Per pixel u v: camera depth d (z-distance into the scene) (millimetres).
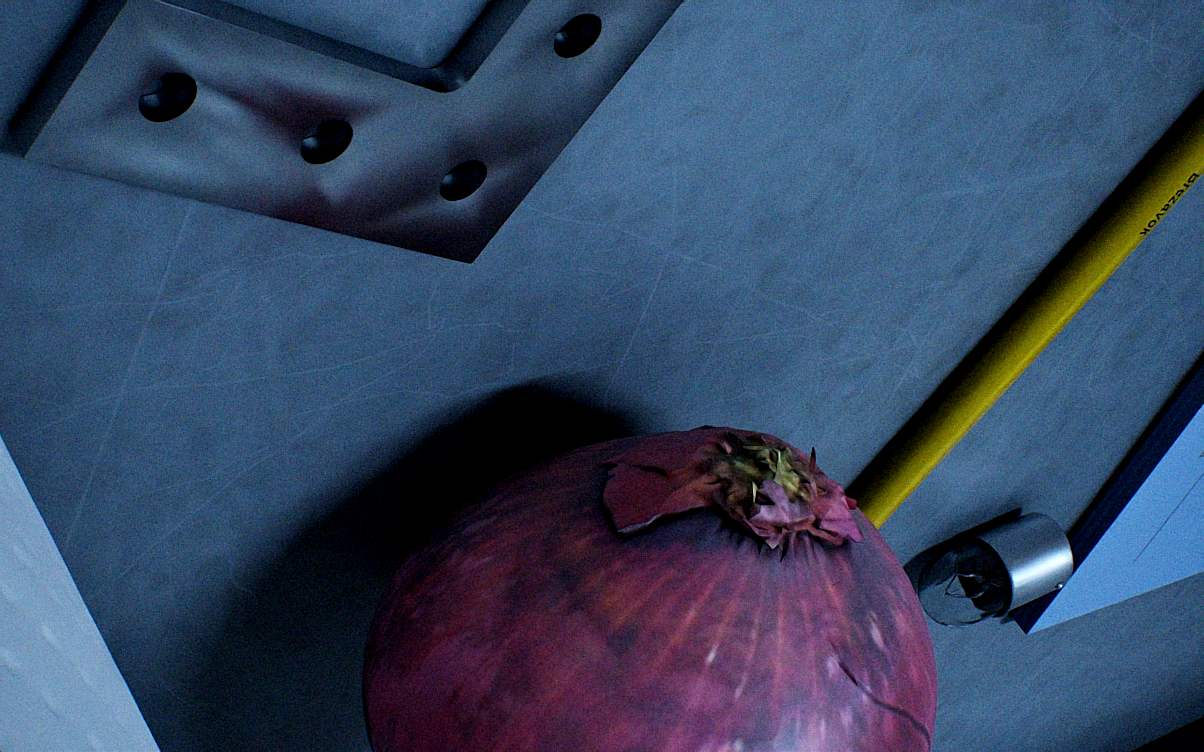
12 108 172
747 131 235
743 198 245
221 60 175
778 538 223
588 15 202
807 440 304
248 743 280
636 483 228
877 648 228
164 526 230
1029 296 308
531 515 232
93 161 176
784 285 266
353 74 186
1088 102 274
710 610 219
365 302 220
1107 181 294
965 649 419
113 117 173
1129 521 396
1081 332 330
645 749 216
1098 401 356
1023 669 452
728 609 220
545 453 265
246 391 220
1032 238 295
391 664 234
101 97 171
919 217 272
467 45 196
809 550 226
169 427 217
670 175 233
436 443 249
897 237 273
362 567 261
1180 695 554
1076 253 302
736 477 226
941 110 255
